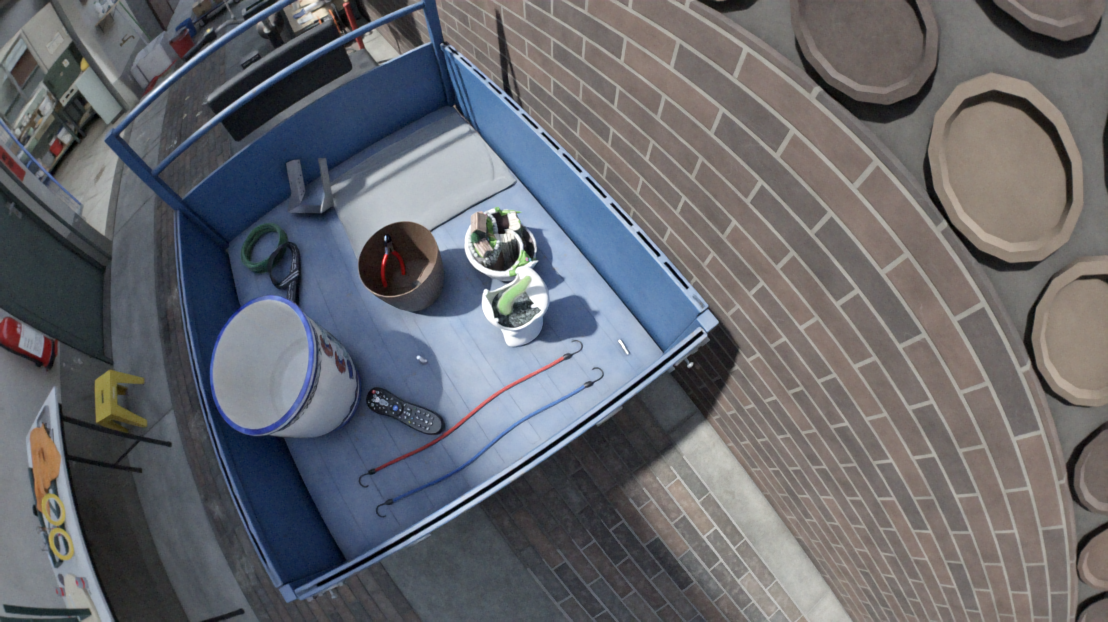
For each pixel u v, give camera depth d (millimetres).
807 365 736
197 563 1059
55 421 565
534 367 916
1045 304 225
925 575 558
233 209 979
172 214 1754
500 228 998
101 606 364
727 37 476
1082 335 173
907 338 470
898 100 315
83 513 696
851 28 315
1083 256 156
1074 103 103
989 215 275
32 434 499
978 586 376
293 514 685
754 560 1164
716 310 948
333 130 1037
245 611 1009
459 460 837
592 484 1291
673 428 1365
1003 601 288
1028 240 230
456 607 1115
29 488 420
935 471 485
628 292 936
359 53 1173
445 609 1110
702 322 683
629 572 1171
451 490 811
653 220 973
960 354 380
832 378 680
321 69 860
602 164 1022
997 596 311
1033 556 233
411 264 1007
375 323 954
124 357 1400
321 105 941
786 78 440
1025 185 210
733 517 1232
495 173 1117
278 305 703
